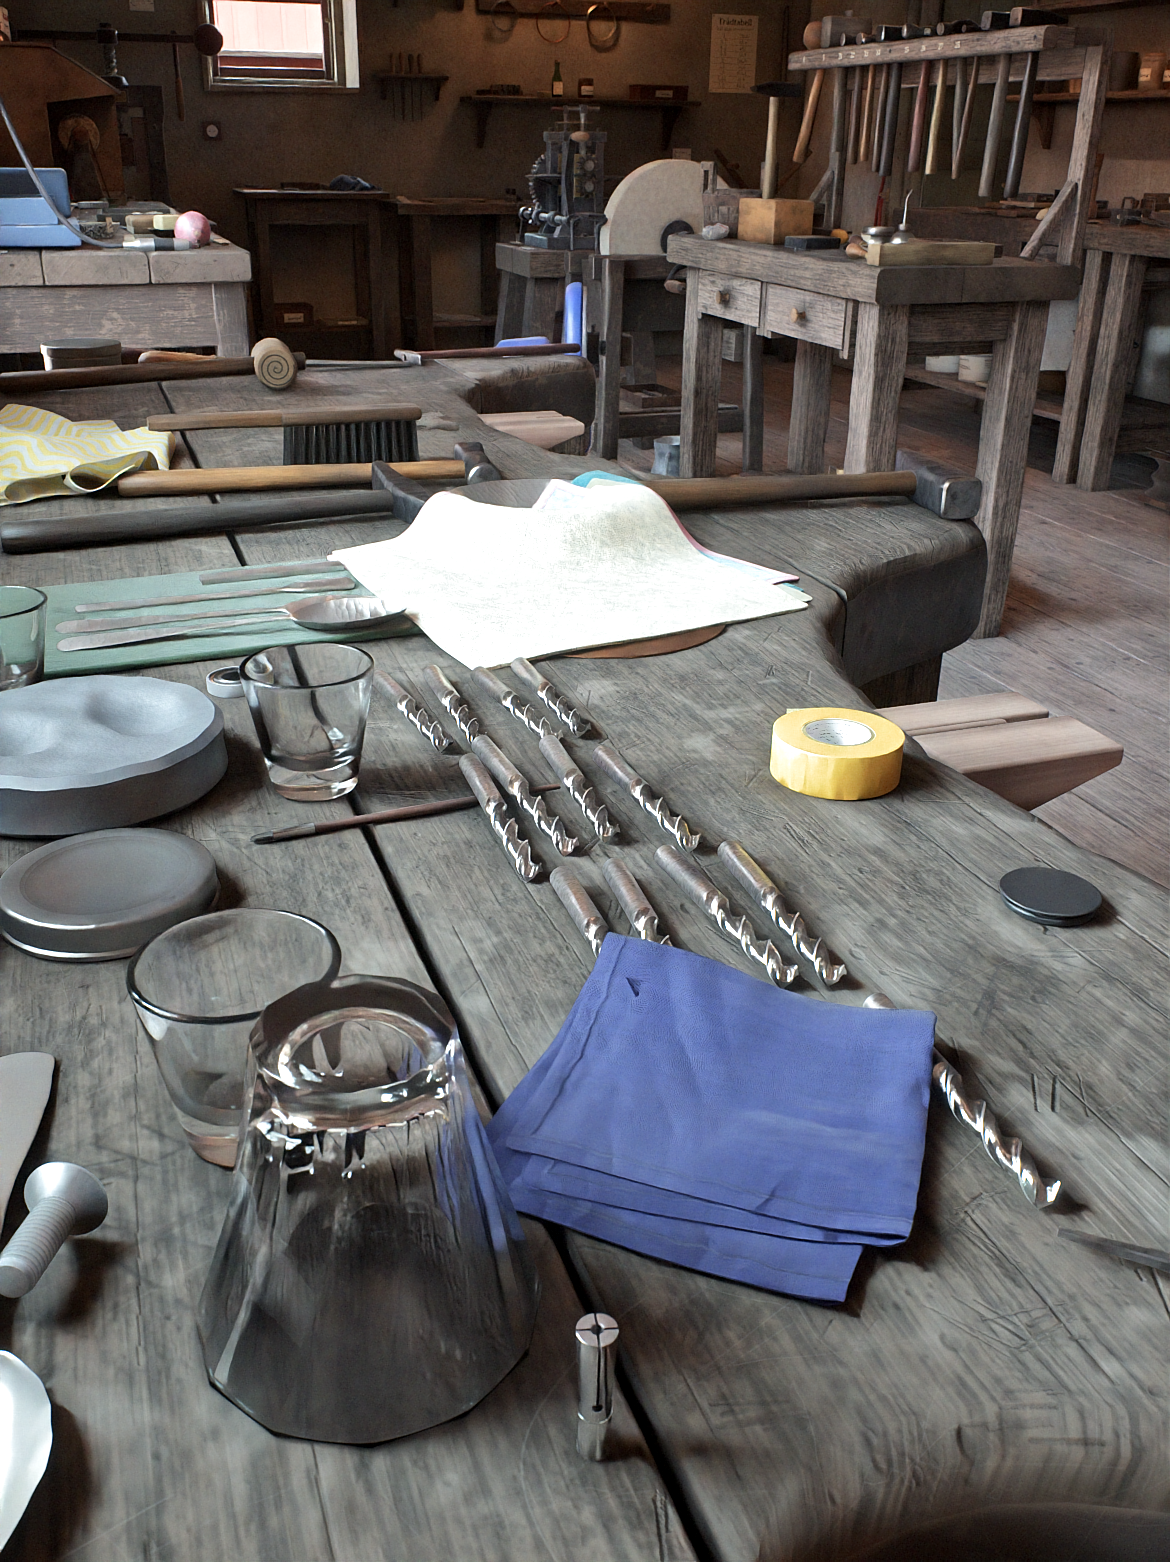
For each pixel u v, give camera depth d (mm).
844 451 5322
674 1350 346
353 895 552
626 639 827
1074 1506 323
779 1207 388
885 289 2812
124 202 4651
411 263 6901
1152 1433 328
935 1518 319
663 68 7043
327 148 6670
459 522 961
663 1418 328
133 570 961
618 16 6854
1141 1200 399
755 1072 444
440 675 752
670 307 4361
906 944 525
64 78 4419
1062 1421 331
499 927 532
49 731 630
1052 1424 330
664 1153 408
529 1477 313
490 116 6859
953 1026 476
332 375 1760
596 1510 306
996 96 2930
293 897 552
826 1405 332
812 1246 376
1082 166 2860
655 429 4387
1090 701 2952
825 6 7034
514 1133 415
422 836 600
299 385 1686
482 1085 464
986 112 6644
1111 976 506
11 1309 356
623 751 688
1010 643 3290
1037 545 4103
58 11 6084
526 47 6786
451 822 613
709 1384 337
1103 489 4760
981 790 651
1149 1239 384
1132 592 3682
